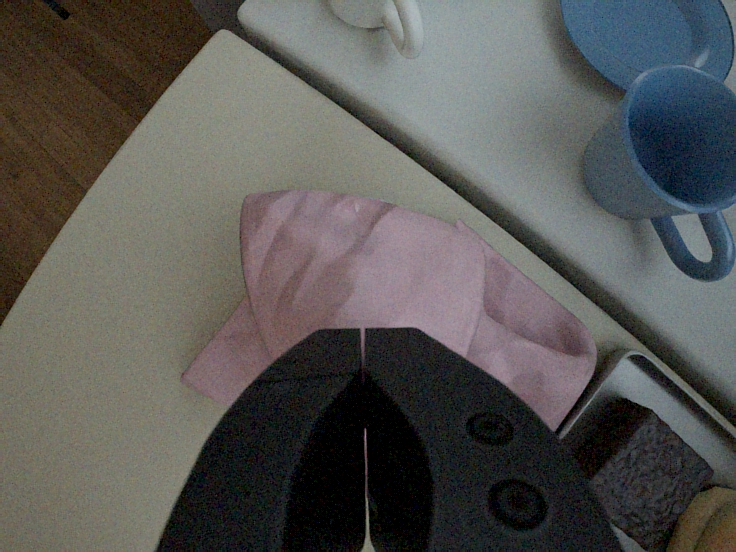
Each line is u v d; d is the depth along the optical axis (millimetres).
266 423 69
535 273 228
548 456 59
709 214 170
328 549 86
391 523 93
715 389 223
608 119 189
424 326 149
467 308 162
